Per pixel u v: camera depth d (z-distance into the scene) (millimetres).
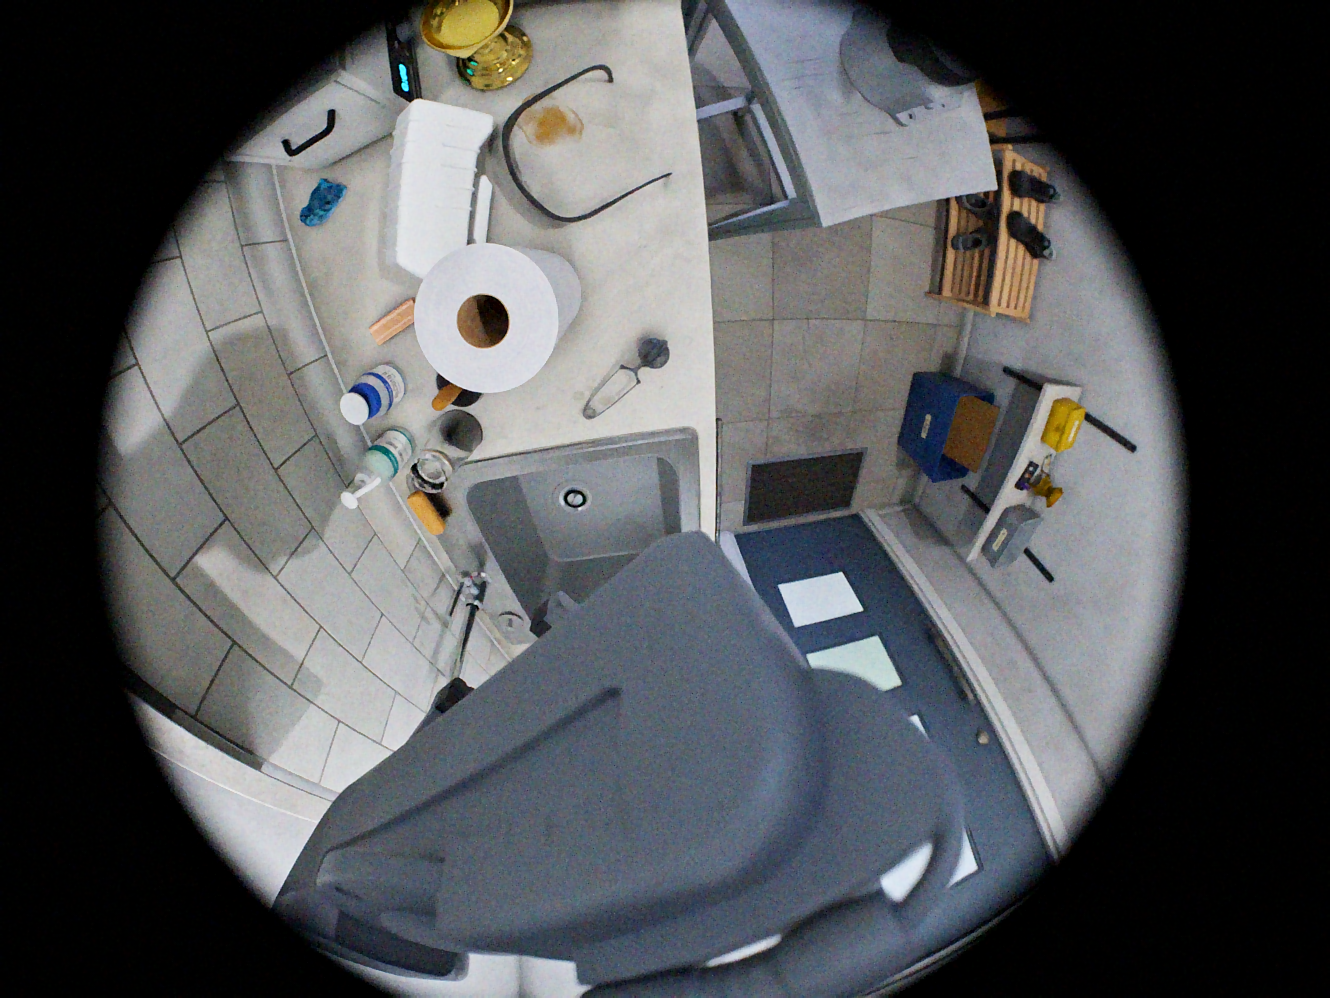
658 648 56
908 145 278
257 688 246
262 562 297
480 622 862
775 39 206
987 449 1275
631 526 1028
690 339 487
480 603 695
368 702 424
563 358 490
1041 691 877
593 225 381
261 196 226
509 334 258
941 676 1119
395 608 550
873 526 1835
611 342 482
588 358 494
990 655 1092
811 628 1445
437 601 692
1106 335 546
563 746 54
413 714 522
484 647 860
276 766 234
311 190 270
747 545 1897
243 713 216
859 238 1059
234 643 234
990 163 262
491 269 225
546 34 207
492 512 741
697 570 66
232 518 258
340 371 449
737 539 1943
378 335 420
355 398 385
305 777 264
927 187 313
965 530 1487
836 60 214
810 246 1093
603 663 63
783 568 1737
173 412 179
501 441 563
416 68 204
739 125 815
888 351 1359
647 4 186
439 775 65
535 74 243
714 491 659
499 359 270
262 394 304
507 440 563
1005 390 1098
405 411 509
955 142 257
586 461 598
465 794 58
